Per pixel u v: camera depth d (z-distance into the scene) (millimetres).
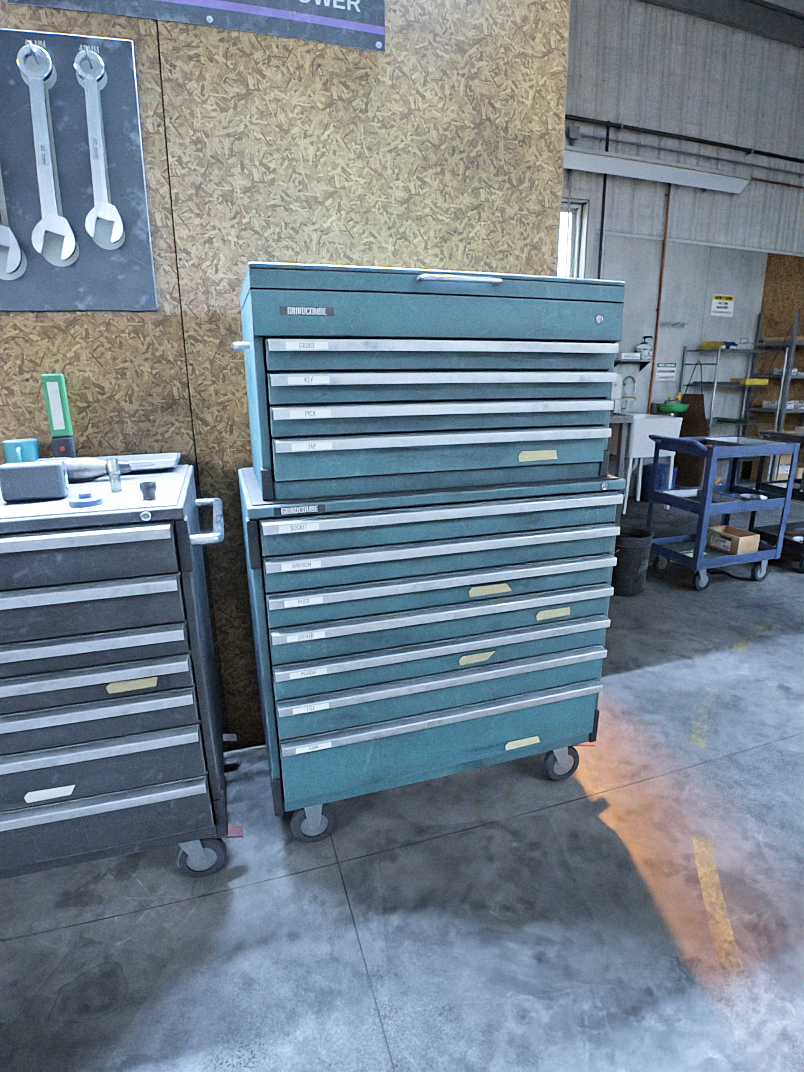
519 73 1630
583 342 1349
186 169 1444
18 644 1090
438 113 1594
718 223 5264
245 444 1681
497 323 1269
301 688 1341
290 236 1565
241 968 1204
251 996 1146
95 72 1311
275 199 1528
